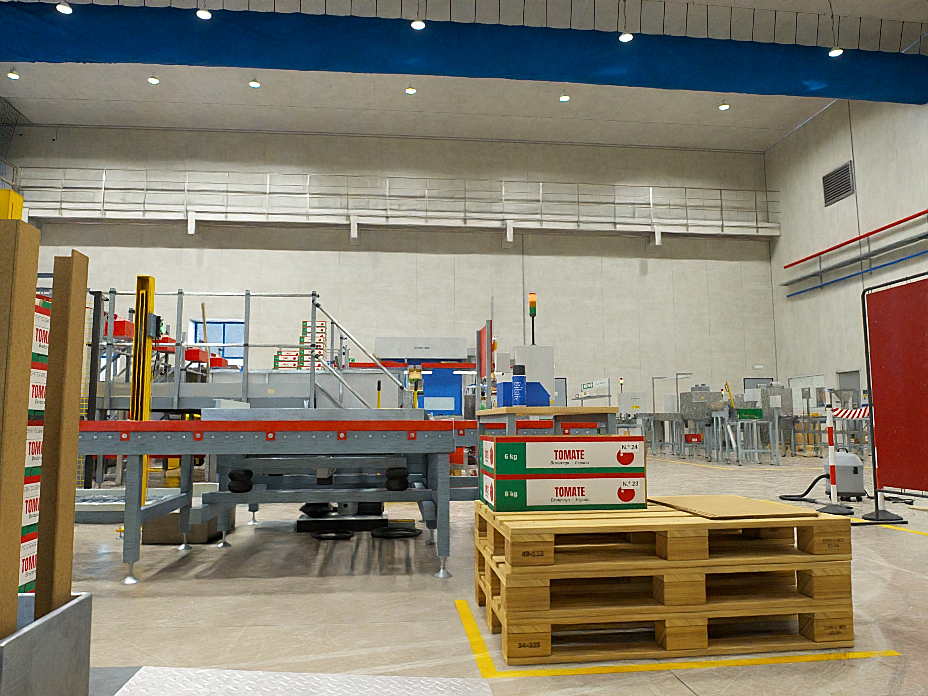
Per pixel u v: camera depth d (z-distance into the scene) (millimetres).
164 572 3441
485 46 13544
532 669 2084
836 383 18266
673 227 20687
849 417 5431
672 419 14358
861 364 17299
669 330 20940
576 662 2143
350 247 20177
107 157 19713
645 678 2000
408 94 18077
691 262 21267
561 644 2320
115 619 2605
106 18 12742
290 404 7137
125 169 19036
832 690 1883
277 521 4992
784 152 20797
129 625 2530
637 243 21146
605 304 20814
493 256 20609
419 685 1915
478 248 20587
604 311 20786
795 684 1933
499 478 2548
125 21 12781
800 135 19964
